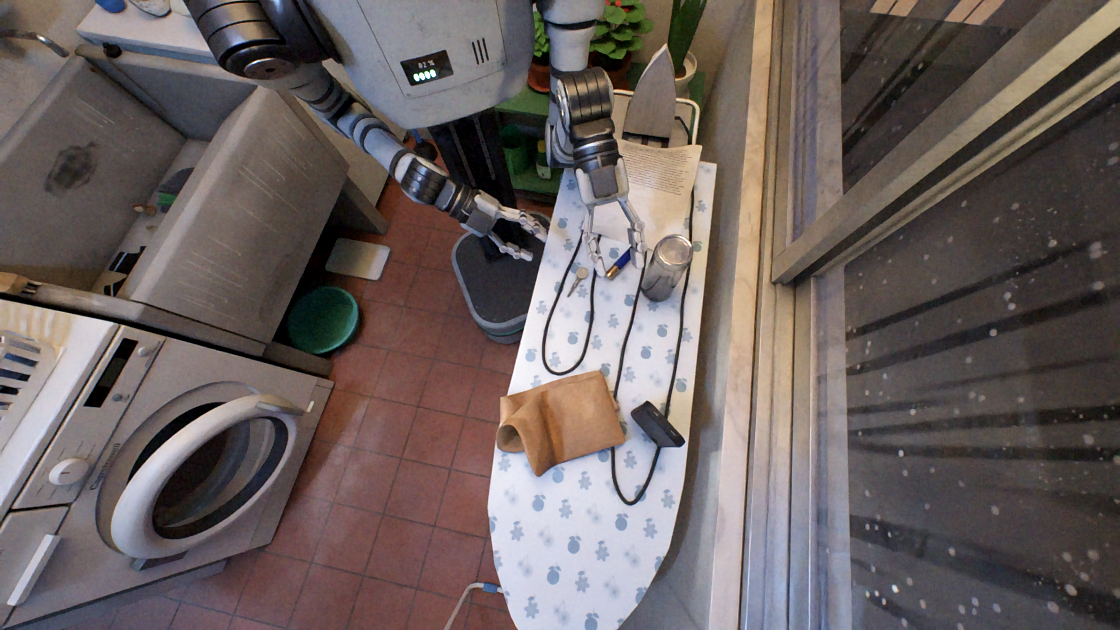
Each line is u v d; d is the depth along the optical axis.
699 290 0.823
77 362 0.819
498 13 0.556
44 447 0.781
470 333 1.713
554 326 0.802
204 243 1.003
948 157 0.395
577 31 0.630
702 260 0.846
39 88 1.104
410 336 1.712
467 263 1.533
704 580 0.640
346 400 1.627
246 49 0.476
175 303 0.962
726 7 1.205
